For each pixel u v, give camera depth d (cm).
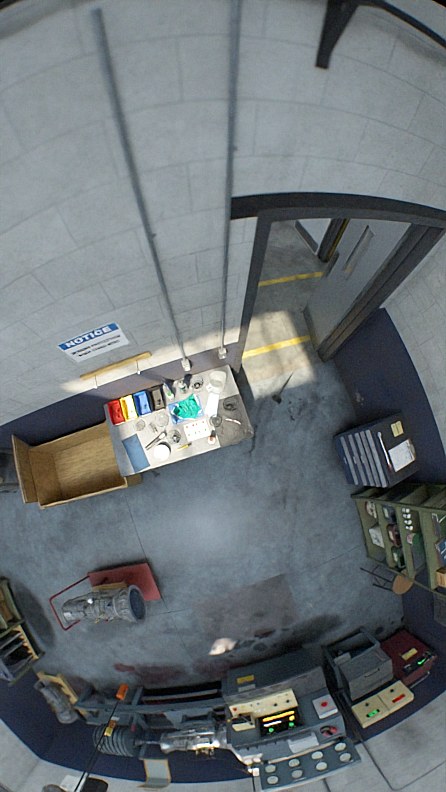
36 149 31.0
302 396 314.6
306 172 62.5
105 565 267.9
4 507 278.1
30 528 273.8
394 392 224.8
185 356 185.7
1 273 61.6
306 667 194.3
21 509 279.0
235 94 31.7
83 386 172.2
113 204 59.1
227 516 284.2
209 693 197.5
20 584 253.1
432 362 164.5
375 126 39.9
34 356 115.4
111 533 277.4
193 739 124.8
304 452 300.0
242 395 314.4
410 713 100.8
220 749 141.5
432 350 160.6
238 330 172.2
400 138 42.5
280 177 64.0
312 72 24.1
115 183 52.2
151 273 96.2
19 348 103.5
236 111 38.0
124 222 67.5
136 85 24.8
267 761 86.2
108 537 276.2
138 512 283.9
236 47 17.2
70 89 19.5
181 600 260.3
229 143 47.5
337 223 284.7
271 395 314.6
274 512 285.1
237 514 284.7
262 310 340.3
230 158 52.7
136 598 202.3
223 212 75.8
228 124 41.4
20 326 90.7
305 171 62.0
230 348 197.3
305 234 361.5
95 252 74.7
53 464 281.1
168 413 217.6
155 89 27.3
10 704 118.5
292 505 286.7
